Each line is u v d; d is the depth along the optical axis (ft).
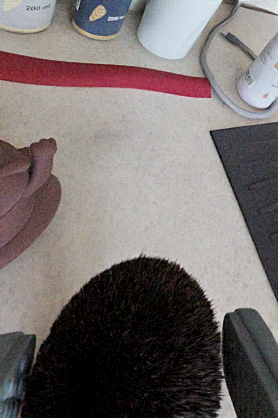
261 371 0.223
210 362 0.260
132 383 0.218
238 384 0.248
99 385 0.222
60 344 0.243
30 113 0.691
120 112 0.816
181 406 0.225
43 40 0.858
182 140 0.854
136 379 0.229
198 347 0.250
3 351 0.232
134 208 0.657
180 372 0.231
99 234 0.589
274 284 0.683
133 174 0.710
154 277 0.291
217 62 1.221
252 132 1.012
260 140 0.997
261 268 0.704
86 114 0.760
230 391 0.263
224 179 0.831
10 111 0.671
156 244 0.628
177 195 0.728
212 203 0.760
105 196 0.645
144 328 0.250
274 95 1.088
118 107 0.824
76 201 0.610
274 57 1.010
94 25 0.924
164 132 0.842
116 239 0.598
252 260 0.707
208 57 1.214
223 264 0.667
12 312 0.459
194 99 0.998
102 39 0.972
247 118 1.065
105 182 0.665
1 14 0.784
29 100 0.711
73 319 0.253
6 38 0.801
